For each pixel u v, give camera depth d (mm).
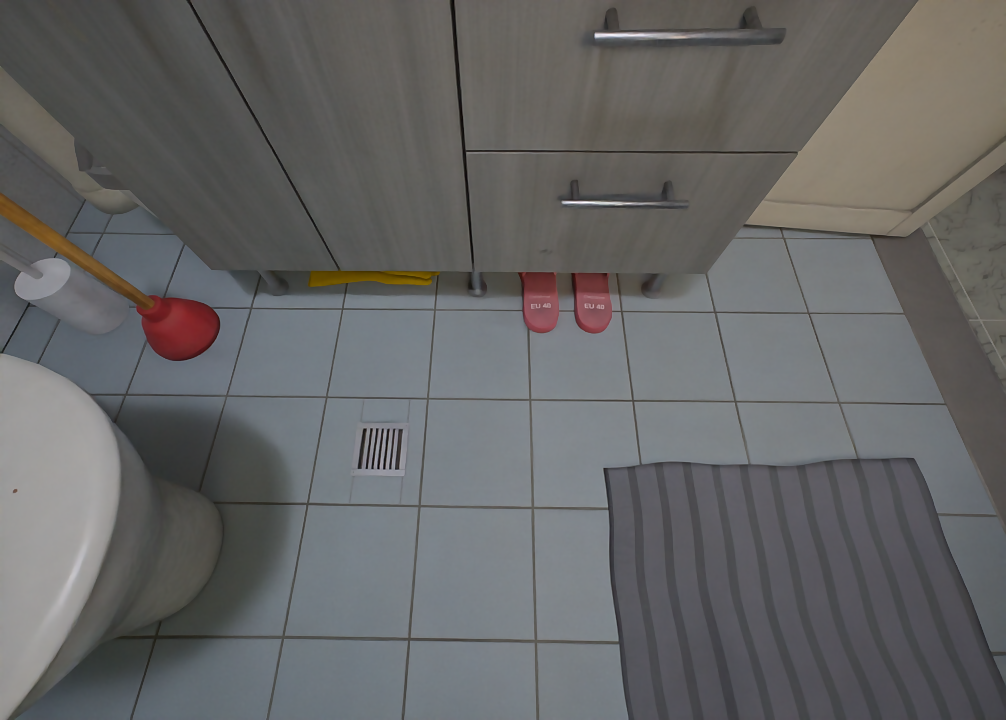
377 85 478
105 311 891
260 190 621
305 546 745
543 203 638
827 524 748
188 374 881
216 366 888
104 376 880
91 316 874
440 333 917
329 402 854
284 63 457
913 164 835
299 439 823
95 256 1005
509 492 781
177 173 595
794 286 961
